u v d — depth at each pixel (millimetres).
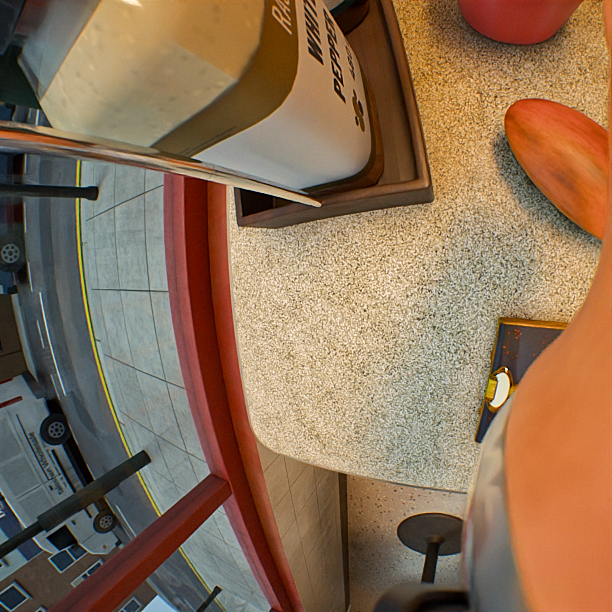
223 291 498
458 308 178
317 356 224
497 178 151
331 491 1009
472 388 184
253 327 242
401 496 1106
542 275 153
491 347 174
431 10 133
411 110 122
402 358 198
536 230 149
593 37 97
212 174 75
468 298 174
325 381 226
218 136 72
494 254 162
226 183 84
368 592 1406
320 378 227
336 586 1165
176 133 63
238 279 238
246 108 61
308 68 67
